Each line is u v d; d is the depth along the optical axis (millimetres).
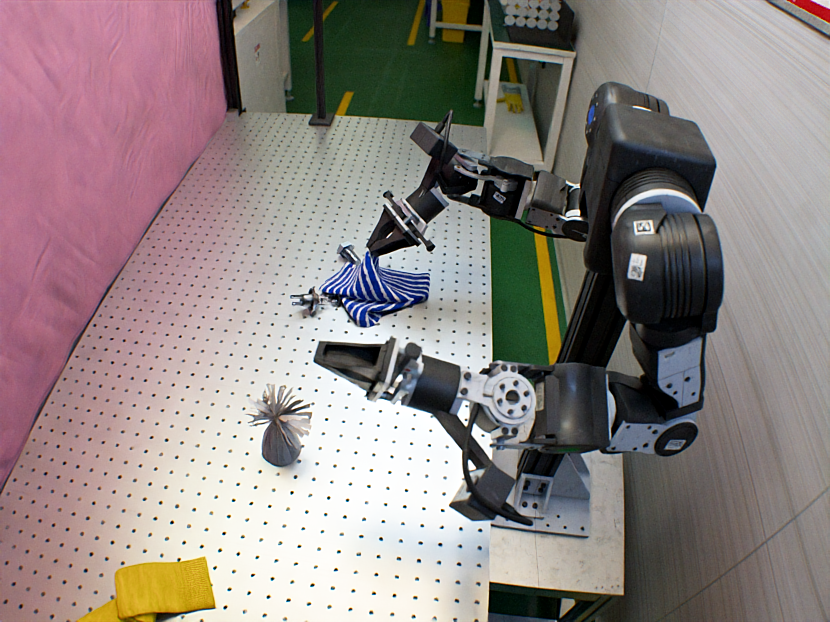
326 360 551
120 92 952
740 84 868
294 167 1331
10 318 720
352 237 1145
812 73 642
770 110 770
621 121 560
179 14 1109
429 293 1037
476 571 677
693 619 845
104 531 676
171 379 872
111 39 876
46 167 767
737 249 897
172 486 738
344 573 669
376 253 961
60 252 840
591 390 588
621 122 558
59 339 860
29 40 658
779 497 679
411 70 3764
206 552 674
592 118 713
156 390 855
